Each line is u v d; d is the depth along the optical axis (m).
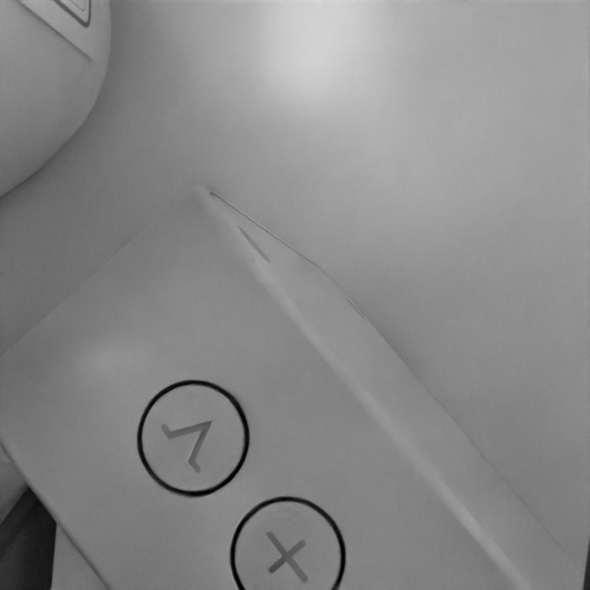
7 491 0.125
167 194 0.195
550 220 0.184
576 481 0.180
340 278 0.189
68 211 0.198
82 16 0.180
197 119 0.196
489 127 0.187
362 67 0.192
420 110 0.190
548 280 0.184
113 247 0.196
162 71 0.198
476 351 0.184
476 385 0.184
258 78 0.195
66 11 0.174
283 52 0.194
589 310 0.182
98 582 0.191
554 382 0.182
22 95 0.173
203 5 0.197
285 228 0.191
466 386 0.184
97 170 0.198
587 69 0.186
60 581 0.192
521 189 0.186
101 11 0.189
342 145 0.191
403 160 0.189
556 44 0.187
